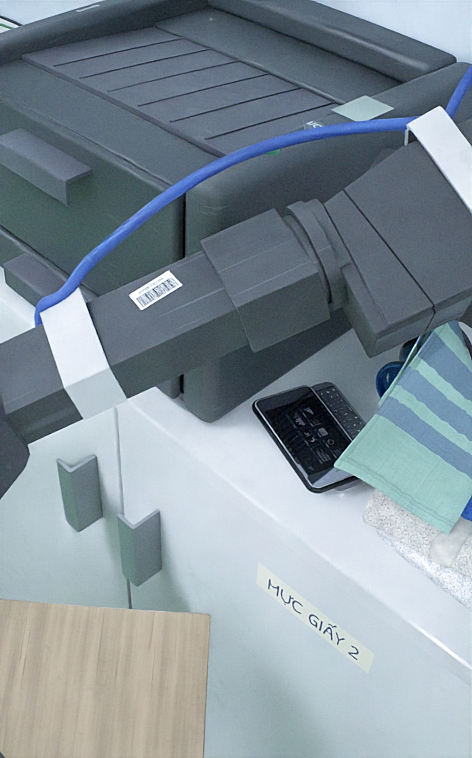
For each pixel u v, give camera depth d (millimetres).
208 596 879
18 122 736
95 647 757
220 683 974
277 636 813
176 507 833
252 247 355
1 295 884
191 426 765
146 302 358
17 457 346
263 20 893
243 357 732
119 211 689
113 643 762
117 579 1043
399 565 668
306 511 704
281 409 758
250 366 747
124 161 664
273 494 715
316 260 345
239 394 758
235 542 782
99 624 775
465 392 615
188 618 784
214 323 344
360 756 816
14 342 364
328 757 870
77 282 365
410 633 637
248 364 743
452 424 624
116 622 777
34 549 1229
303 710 854
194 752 689
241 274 349
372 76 822
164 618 783
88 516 957
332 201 348
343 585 672
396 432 614
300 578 731
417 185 348
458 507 643
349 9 960
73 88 757
